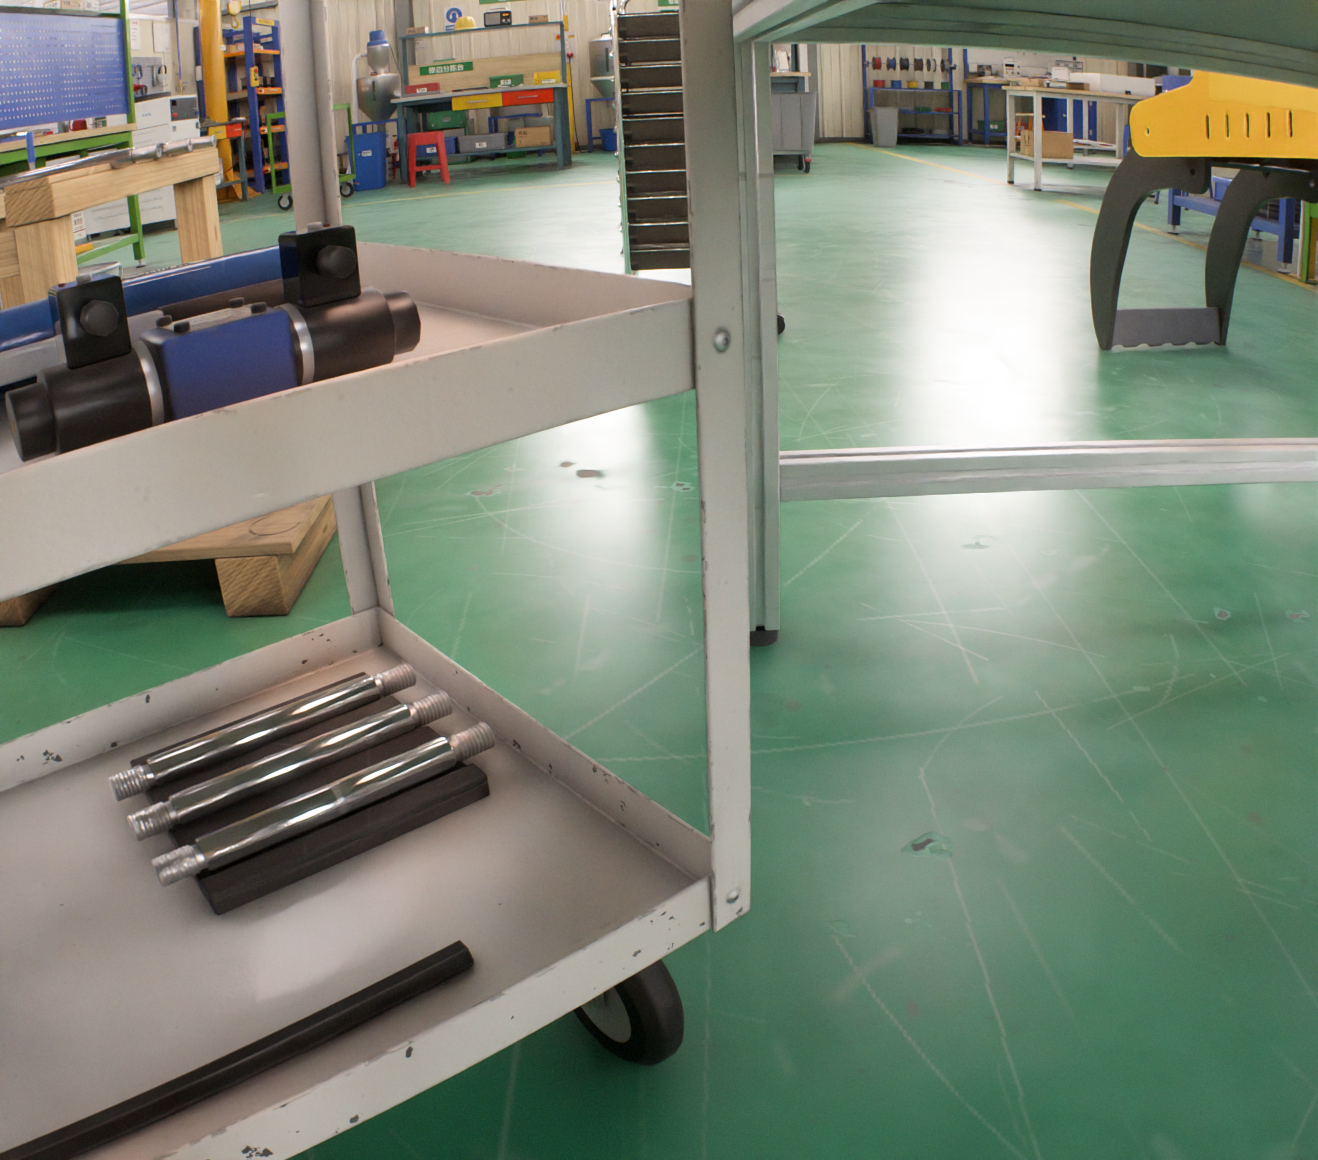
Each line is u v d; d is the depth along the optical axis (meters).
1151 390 2.196
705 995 0.772
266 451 0.377
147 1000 0.570
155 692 0.844
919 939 0.811
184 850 0.656
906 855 0.908
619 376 0.473
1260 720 1.042
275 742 0.803
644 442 1.964
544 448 1.960
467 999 0.585
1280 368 2.387
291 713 0.815
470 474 1.853
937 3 0.957
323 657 0.946
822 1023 0.738
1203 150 1.844
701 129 0.455
